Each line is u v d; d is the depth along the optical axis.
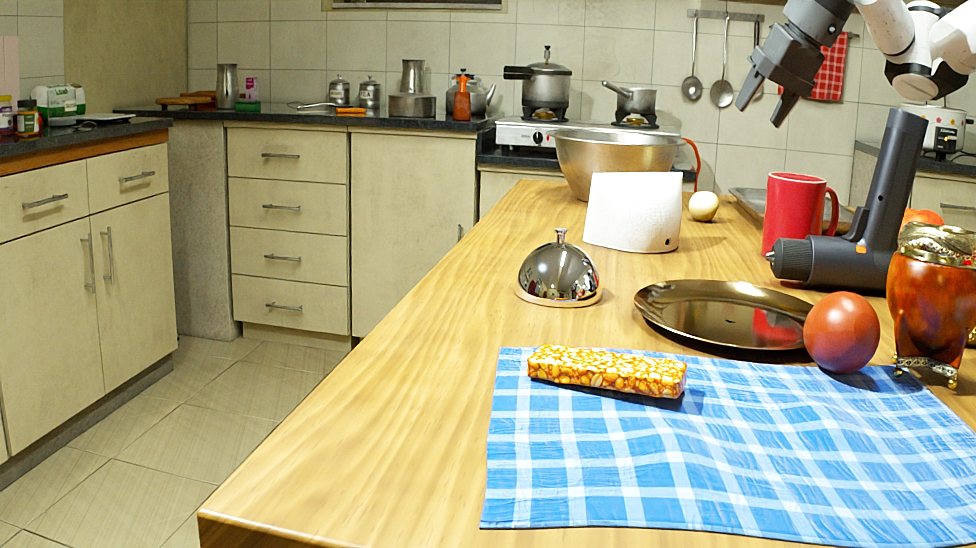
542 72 2.679
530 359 0.542
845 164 2.872
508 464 0.428
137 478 1.970
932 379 0.560
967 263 0.511
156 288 2.503
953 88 1.016
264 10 3.278
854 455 0.437
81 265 2.097
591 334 0.648
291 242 2.863
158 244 2.500
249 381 2.651
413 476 0.414
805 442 0.456
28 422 1.884
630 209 0.930
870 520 0.370
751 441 0.461
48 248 1.946
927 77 1.025
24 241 1.846
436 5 3.106
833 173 2.890
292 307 2.871
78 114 2.463
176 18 3.281
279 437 0.448
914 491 0.396
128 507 1.831
